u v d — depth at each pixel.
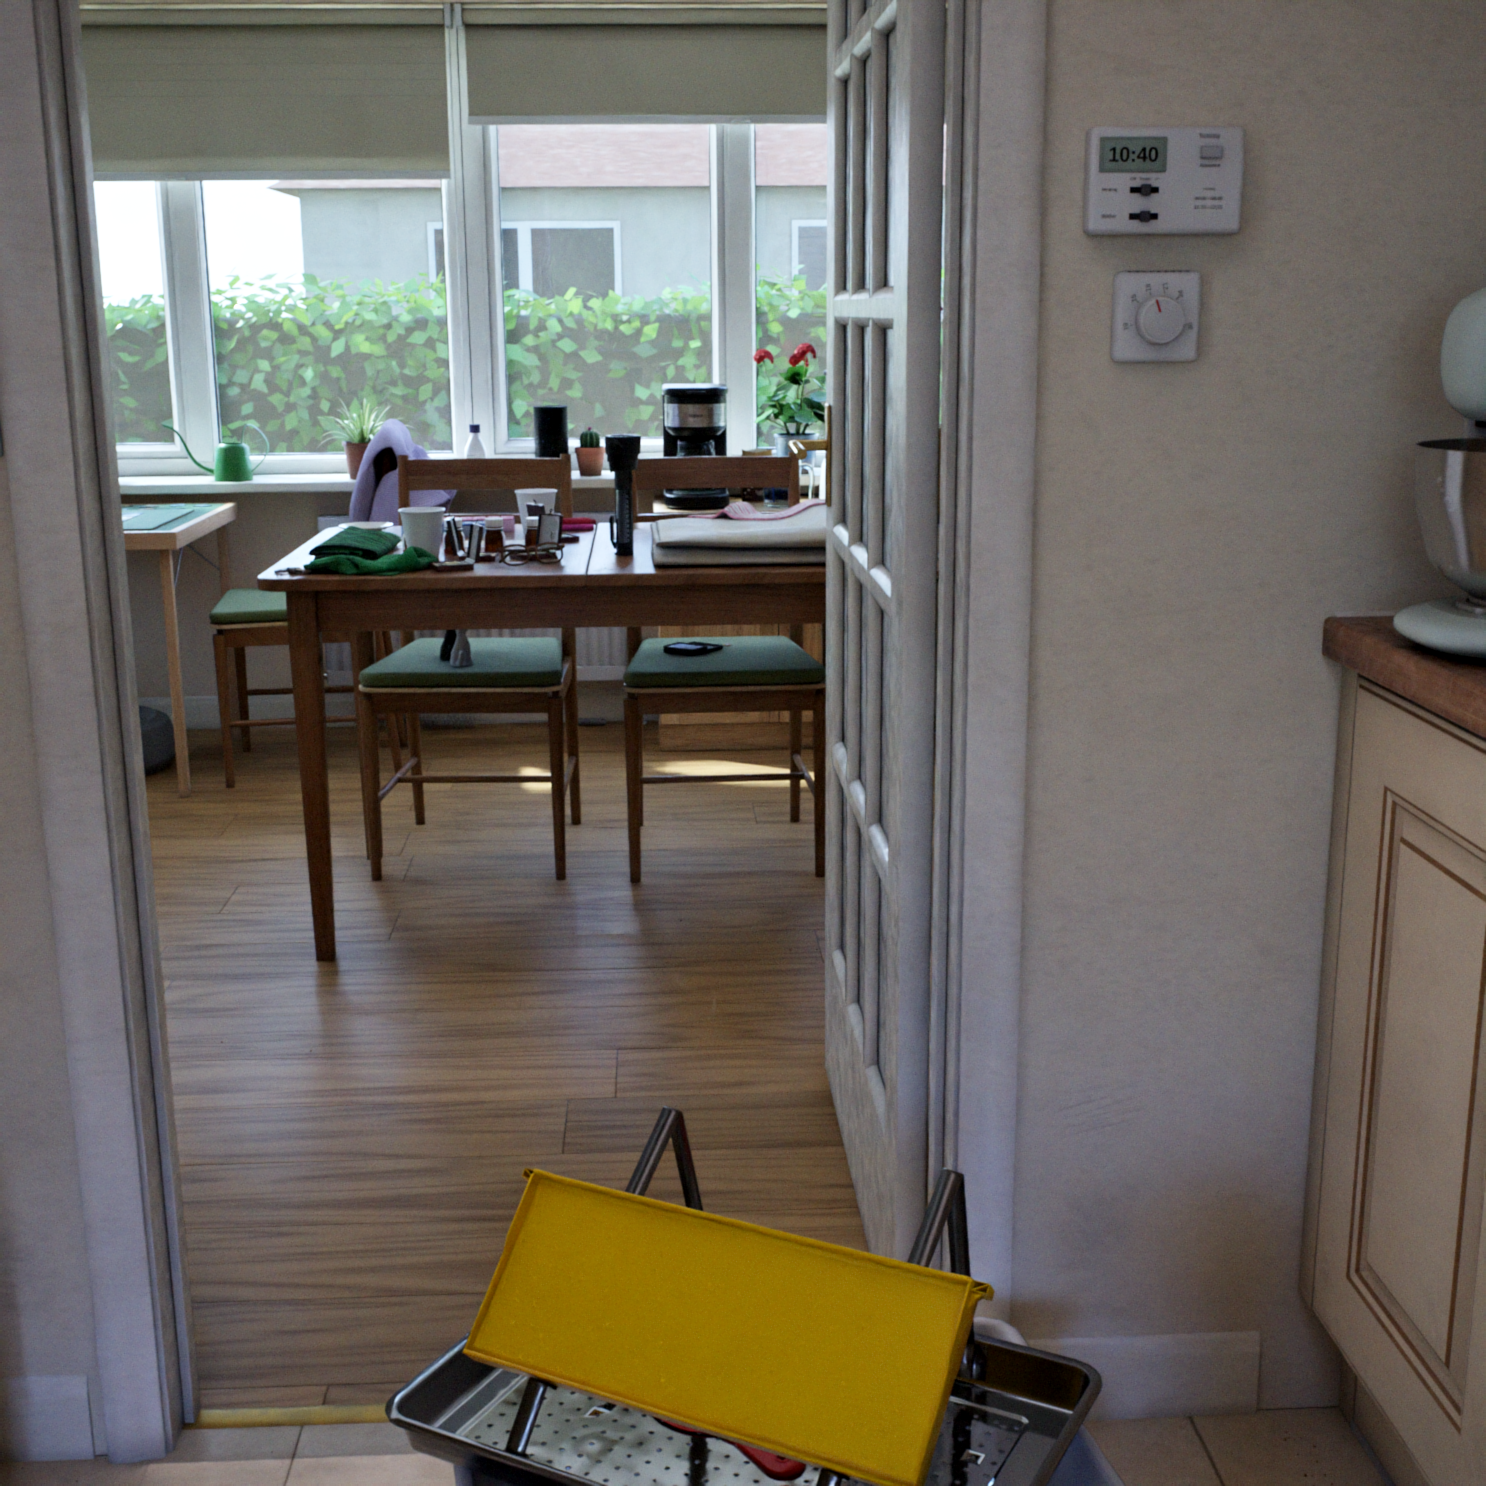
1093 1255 1.995
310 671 3.355
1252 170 1.737
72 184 1.728
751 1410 1.570
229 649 5.213
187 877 4.016
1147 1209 1.986
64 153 1.705
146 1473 1.954
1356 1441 1.992
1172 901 1.905
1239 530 1.818
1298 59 1.716
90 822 1.810
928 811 1.998
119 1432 1.962
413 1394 1.730
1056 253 1.745
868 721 2.283
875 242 2.143
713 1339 1.618
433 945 3.576
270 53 5.064
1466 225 1.760
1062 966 1.915
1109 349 1.769
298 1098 2.885
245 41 5.055
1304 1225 1.992
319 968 3.456
